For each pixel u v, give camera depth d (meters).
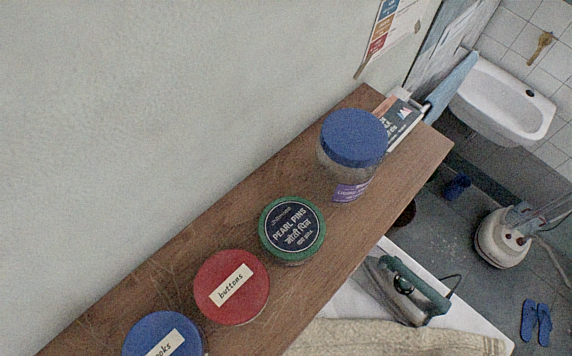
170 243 0.375
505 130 1.205
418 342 0.746
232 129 0.328
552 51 1.190
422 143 0.489
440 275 1.684
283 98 0.368
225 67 0.256
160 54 0.199
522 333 1.522
